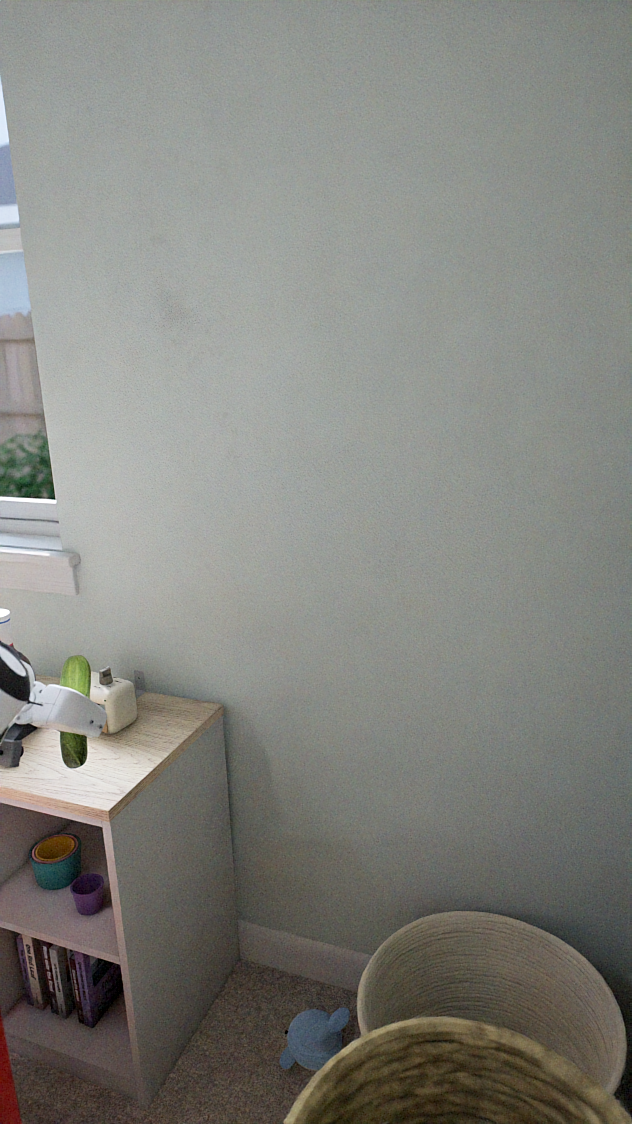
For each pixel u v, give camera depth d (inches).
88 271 53.04
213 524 55.02
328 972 62.17
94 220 51.80
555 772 50.66
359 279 46.42
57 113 50.62
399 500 49.38
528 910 54.34
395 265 45.42
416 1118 35.97
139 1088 52.08
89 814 46.06
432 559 49.67
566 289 42.43
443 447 47.38
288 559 53.57
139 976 50.36
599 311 42.13
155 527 56.94
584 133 40.07
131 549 58.31
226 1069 55.43
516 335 44.04
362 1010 46.07
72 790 47.58
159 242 50.51
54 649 64.11
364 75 43.17
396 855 57.19
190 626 58.29
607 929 52.46
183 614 58.22
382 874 58.15
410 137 43.19
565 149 40.59
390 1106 35.19
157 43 46.93
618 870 50.95
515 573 47.92
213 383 51.92
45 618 63.51
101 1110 52.73
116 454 56.41
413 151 43.33
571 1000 50.23
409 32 41.75
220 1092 53.75
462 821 54.29
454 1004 54.58
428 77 42.02
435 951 53.61
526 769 51.36
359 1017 45.60
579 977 49.54
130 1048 54.41
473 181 42.63
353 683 54.43
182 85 47.08
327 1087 32.57
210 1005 60.57
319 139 45.01
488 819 53.48
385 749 54.97
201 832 56.95
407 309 45.87
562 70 39.66
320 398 49.43
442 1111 35.84
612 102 39.25
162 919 52.58
